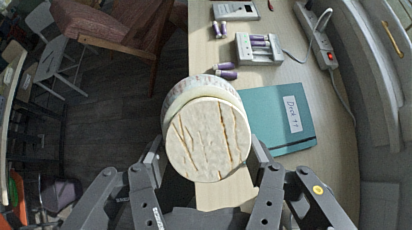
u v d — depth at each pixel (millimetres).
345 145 285
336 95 315
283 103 301
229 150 97
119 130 1073
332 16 319
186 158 95
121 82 1169
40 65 767
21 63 460
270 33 360
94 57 1262
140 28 626
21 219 455
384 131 203
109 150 1038
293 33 361
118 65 1214
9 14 1364
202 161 96
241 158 99
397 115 160
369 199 223
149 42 818
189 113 88
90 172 997
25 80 690
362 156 283
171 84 1144
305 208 73
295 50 347
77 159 1023
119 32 589
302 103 299
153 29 801
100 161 1018
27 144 1065
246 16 358
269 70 334
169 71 1171
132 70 1191
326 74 330
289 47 349
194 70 338
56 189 662
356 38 254
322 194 60
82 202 53
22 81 691
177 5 796
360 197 258
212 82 124
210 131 92
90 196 57
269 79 328
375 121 231
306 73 331
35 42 1504
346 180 264
